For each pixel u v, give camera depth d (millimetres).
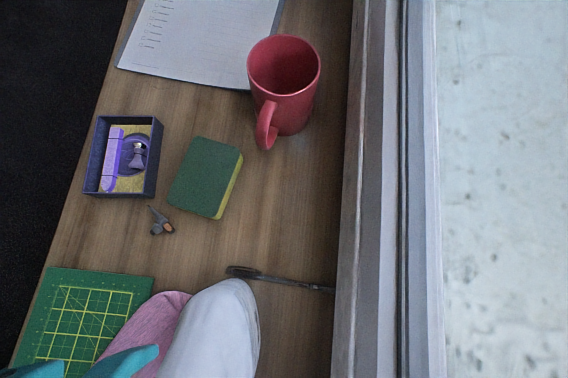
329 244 321
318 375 288
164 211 328
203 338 161
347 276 224
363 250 208
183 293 302
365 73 252
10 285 1082
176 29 389
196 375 138
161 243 319
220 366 155
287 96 261
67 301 299
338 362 222
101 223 324
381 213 209
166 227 313
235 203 332
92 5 1419
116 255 315
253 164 344
